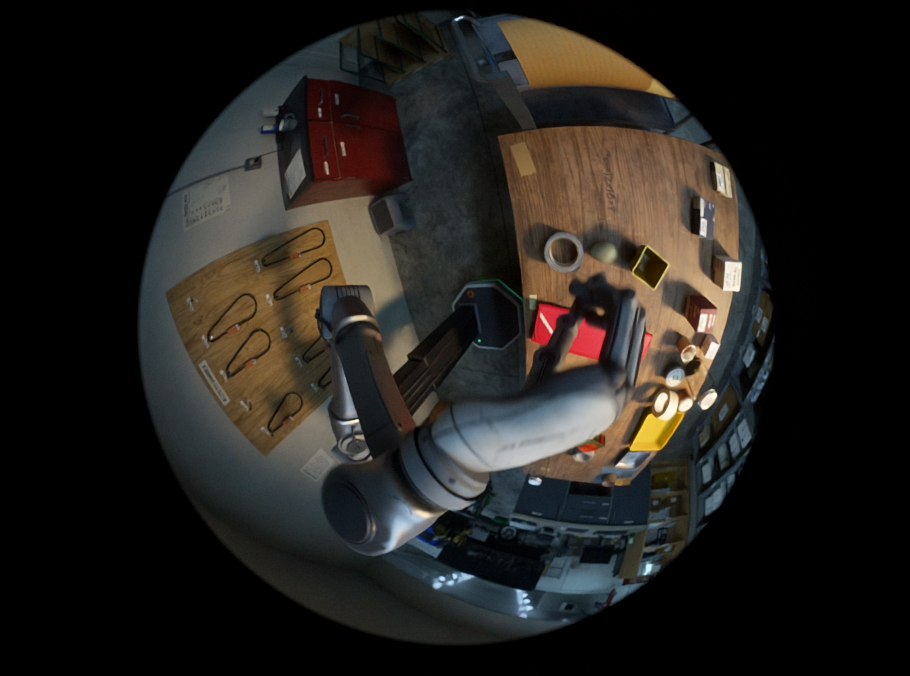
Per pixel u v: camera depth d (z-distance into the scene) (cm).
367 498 9.7
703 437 92.7
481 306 153.0
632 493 137.3
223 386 71.9
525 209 53.9
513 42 9.5
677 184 26.4
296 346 120.9
